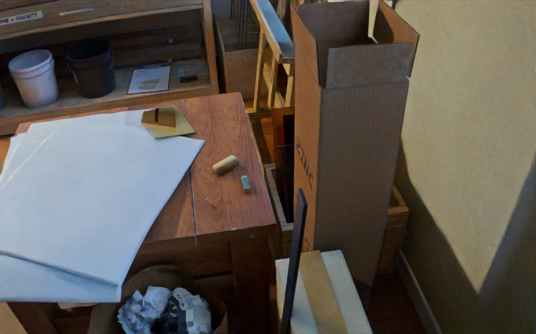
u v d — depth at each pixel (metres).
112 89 2.514
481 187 1.105
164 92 2.489
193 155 1.265
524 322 0.972
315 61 0.708
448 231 1.306
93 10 2.126
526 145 0.907
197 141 1.314
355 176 0.857
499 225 1.044
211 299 1.096
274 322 1.564
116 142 1.282
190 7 2.219
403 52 0.702
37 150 1.268
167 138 1.313
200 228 1.068
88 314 1.225
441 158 1.294
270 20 1.810
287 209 1.660
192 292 1.166
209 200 1.137
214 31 2.972
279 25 1.776
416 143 1.444
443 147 1.273
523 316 0.975
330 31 0.858
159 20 2.852
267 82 2.220
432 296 1.460
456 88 1.154
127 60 2.696
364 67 0.711
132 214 1.068
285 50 1.596
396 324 1.540
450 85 1.182
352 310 0.838
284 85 2.760
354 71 0.713
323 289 0.873
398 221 1.463
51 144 1.287
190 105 1.469
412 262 1.596
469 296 1.220
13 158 1.250
